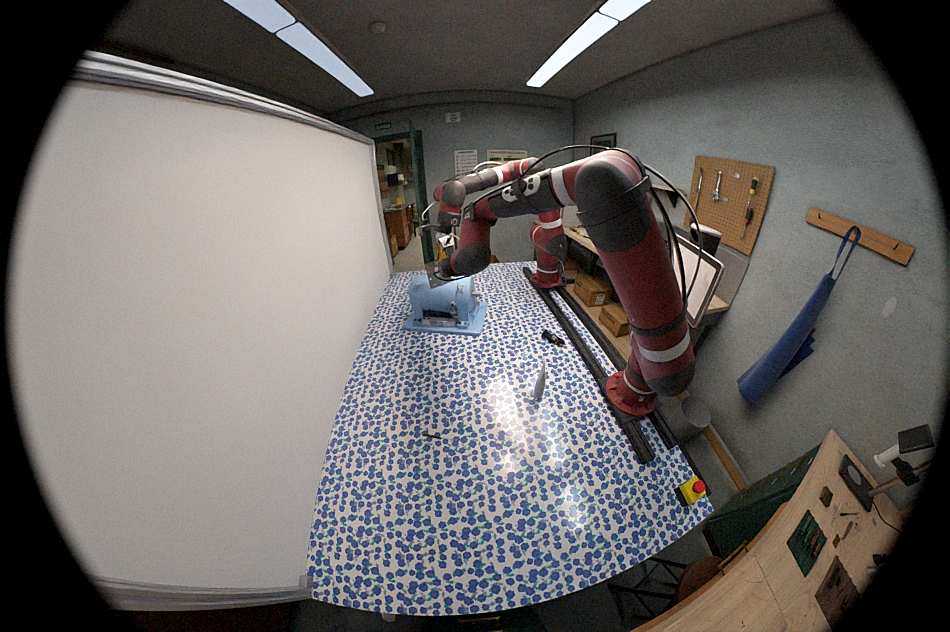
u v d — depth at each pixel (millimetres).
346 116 1924
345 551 316
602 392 754
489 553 354
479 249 576
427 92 1937
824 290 279
